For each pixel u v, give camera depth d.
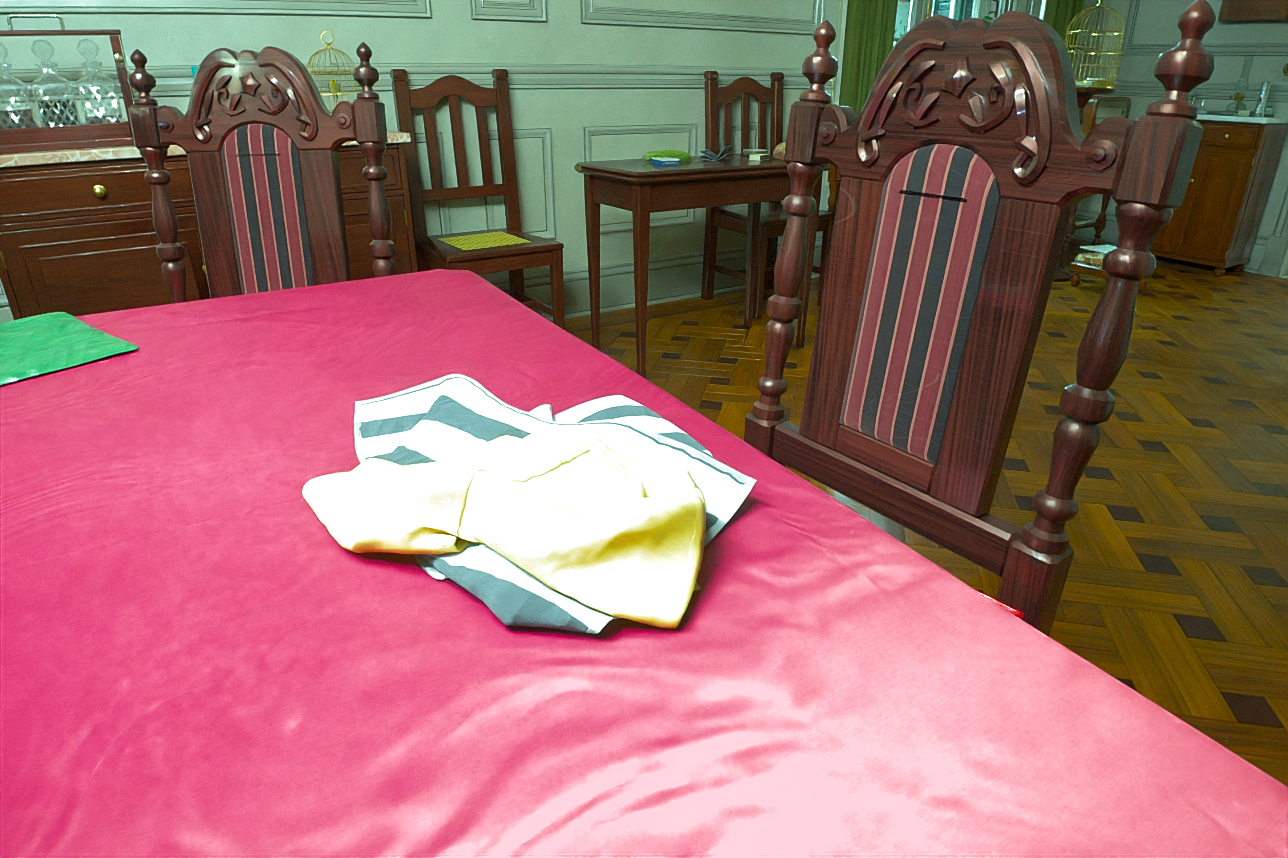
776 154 2.794
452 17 2.778
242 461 0.474
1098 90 3.745
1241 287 4.101
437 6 2.737
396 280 0.905
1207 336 3.259
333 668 0.305
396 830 0.237
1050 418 2.435
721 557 0.378
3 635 0.319
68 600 0.343
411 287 0.880
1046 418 2.435
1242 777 0.251
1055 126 0.660
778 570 0.368
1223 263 4.266
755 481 0.419
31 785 0.249
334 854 0.229
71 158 1.945
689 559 0.347
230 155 1.266
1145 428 2.363
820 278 3.606
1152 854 0.227
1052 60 0.653
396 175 2.425
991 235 0.729
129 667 0.303
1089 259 3.930
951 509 0.809
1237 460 2.156
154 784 0.251
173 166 2.092
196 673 0.301
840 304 0.889
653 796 0.250
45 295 2.035
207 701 0.287
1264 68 4.187
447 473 0.368
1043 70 0.660
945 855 0.229
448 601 0.346
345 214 2.381
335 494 0.403
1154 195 0.599
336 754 0.265
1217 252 4.278
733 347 3.089
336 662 0.308
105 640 0.318
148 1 2.280
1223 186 4.173
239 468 0.465
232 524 0.405
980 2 4.274
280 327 0.738
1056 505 0.708
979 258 0.739
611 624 0.331
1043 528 0.724
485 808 0.245
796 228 0.931
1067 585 1.615
